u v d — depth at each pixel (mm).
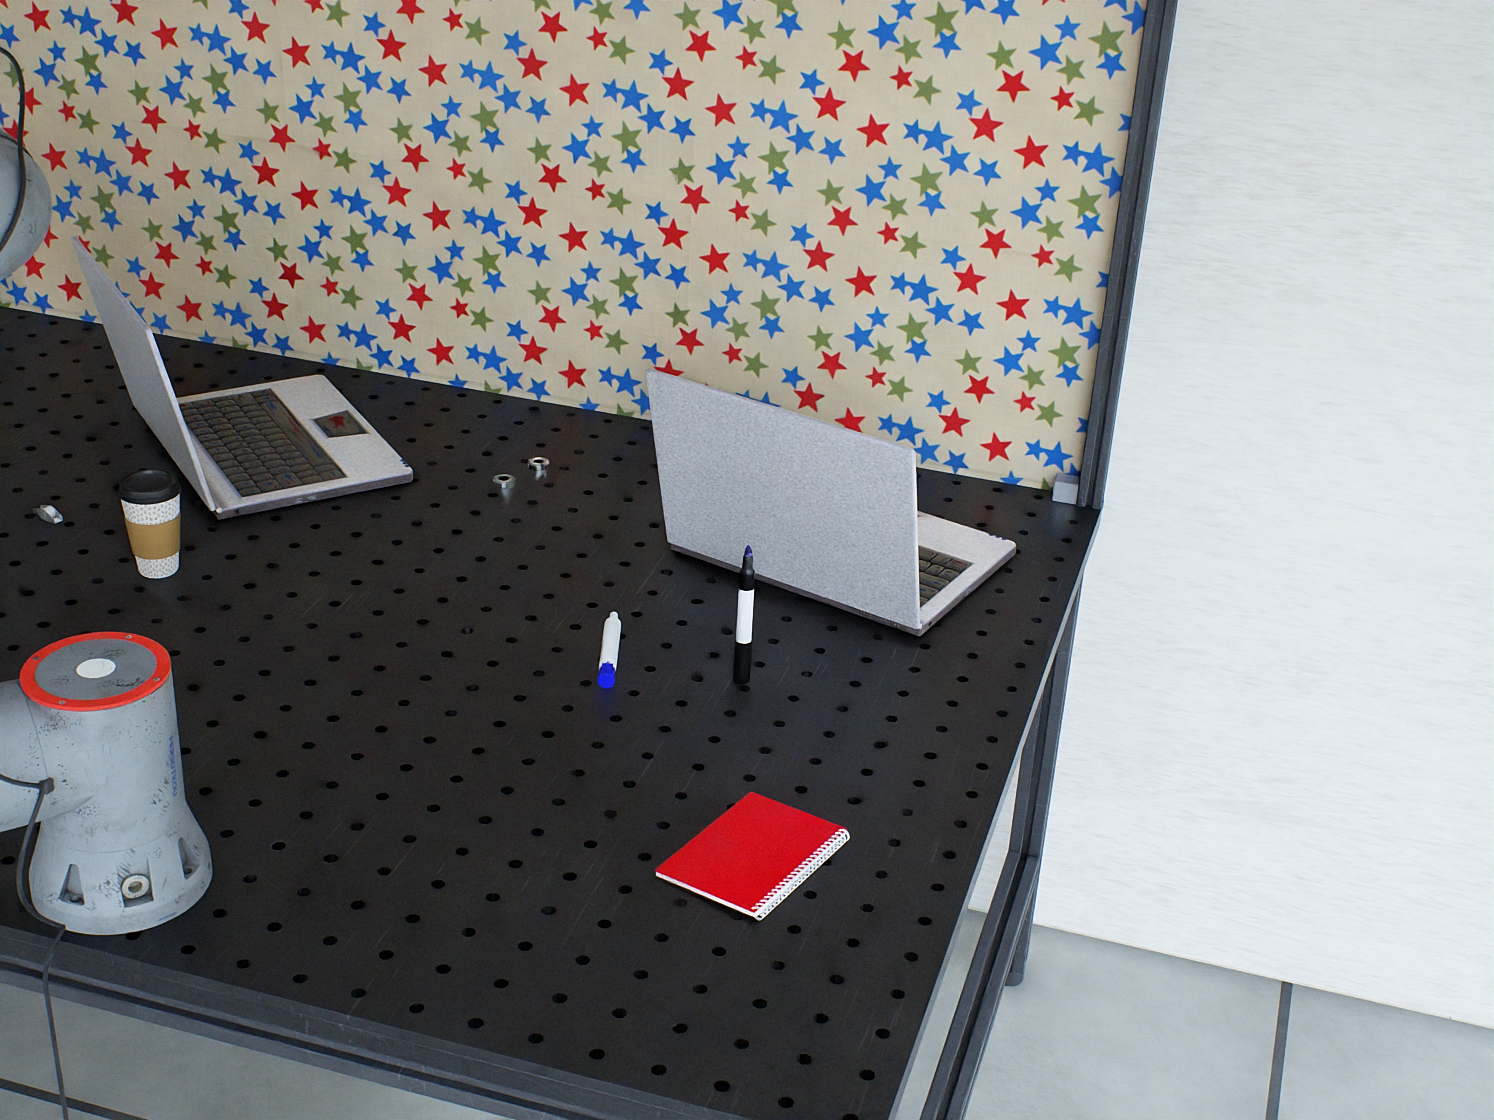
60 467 2399
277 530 2287
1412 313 2347
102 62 2602
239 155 2604
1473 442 2394
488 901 1721
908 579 2096
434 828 1808
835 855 1803
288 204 2616
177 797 1670
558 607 2167
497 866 1764
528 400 2636
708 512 2210
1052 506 2441
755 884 1746
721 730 1972
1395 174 2282
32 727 1571
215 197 2644
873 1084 1549
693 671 2066
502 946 1670
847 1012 1620
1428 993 2757
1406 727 2587
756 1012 1615
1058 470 2464
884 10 2272
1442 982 2742
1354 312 2366
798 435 2060
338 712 1966
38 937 1655
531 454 2495
